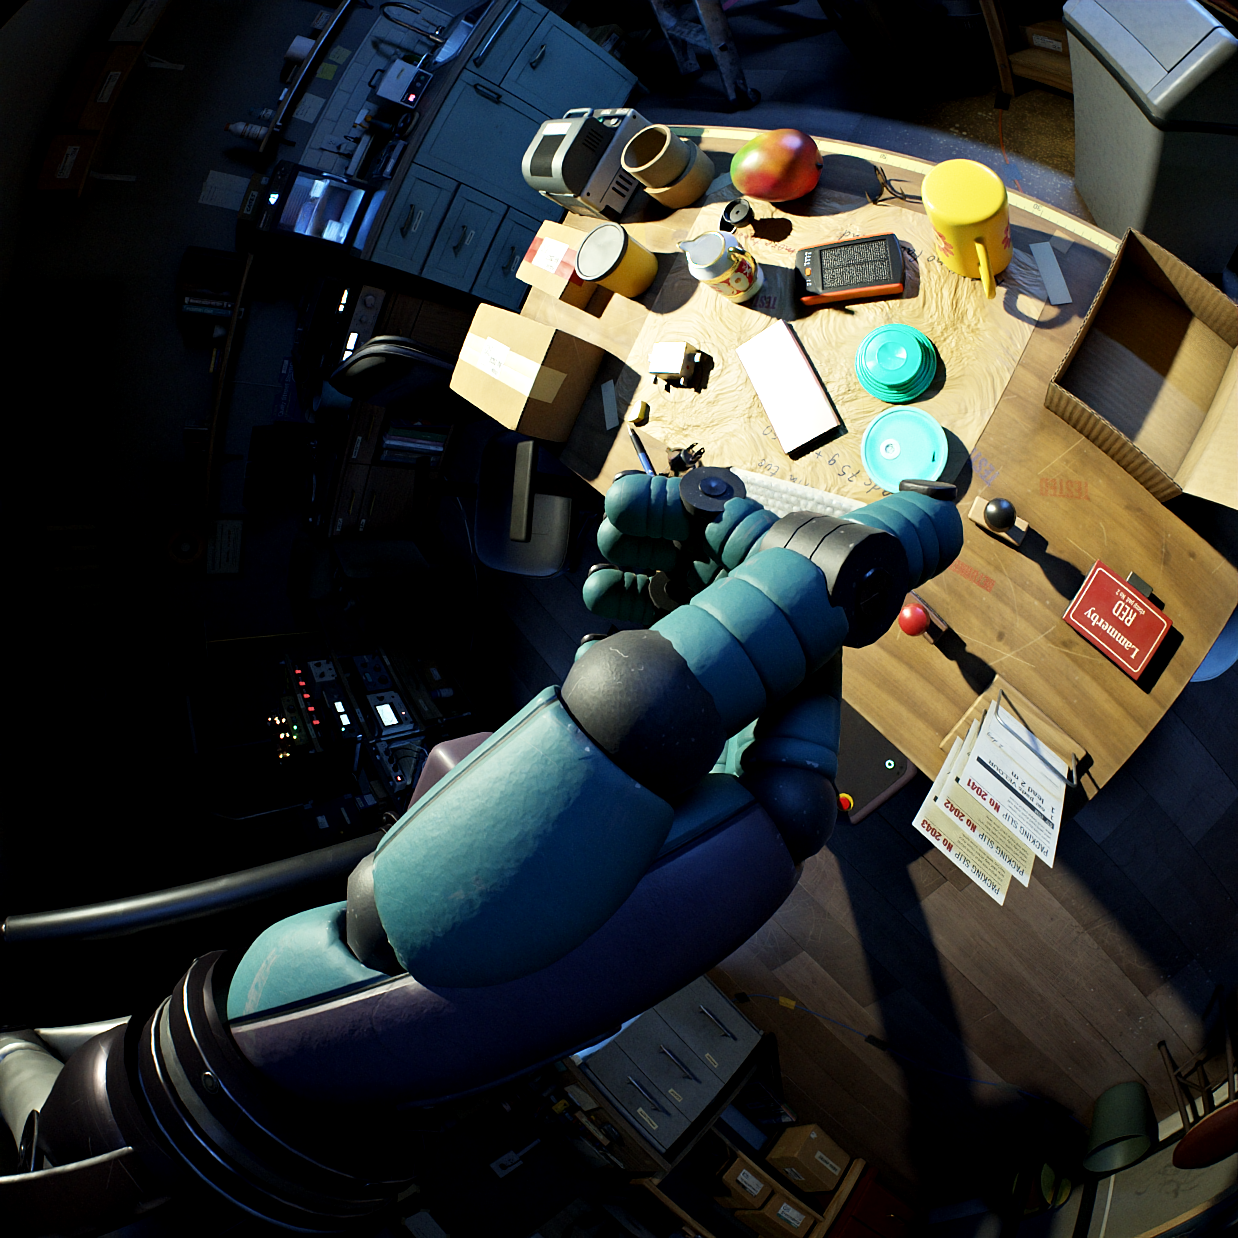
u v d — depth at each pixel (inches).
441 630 107.79
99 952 8.54
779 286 20.01
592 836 2.02
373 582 93.08
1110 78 9.18
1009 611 15.42
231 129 35.52
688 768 2.26
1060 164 26.63
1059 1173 20.77
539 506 54.89
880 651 18.91
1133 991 26.74
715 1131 48.62
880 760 40.67
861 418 18.53
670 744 2.17
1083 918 33.20
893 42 29.56
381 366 36.93
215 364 59.32
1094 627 12.81
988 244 12.07
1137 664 11.69
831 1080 51.95
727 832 2.37
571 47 46.61
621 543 4.68
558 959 2.02
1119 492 12.14
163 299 49.56
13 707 44.99
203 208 44.48
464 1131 46.58
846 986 51.70
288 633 102.72
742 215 19.18
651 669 2.22
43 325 33.55
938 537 2.68
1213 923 21.47
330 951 2.02
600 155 21.54
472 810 2.08
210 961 2.30
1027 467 14.45
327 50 36.96
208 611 90.89
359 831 70.42
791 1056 56.60
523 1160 45.60
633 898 2.17
